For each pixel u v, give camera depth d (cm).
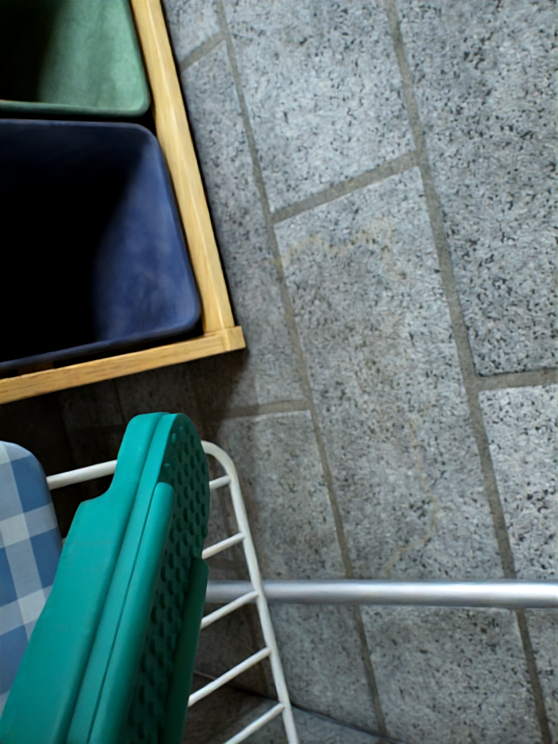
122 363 77.1
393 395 74.7
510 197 60.8
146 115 95.5
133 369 78.0
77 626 10.4
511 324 63.2
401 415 74.4
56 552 41.7
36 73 101.8
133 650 10.2
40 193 99.2
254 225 84.7
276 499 92.2
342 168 73.4
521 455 65.2
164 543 11.8
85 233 101.2
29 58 102.3
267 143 80.4
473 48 60.5
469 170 63.0
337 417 81.3
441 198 65.6
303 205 78.5
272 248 83.5
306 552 90.0
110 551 11.5
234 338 87.1
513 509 67.0
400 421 74.7
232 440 96.5
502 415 65.7
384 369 74.8
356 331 76.5
